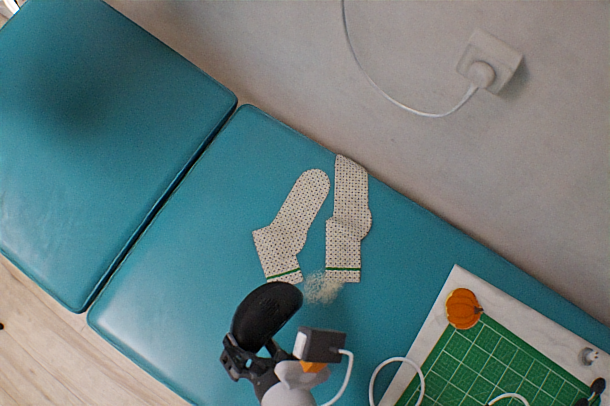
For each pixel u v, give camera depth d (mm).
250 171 1204
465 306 1104
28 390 1615
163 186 1186
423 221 1180
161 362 1062
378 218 1177
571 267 1141
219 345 1078
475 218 1241
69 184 1127
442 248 1161
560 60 674
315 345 724
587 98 698
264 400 762
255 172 1203
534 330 1102
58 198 1116
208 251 1142
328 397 1052
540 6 616
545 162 894
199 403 1043
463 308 1103
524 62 726
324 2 888
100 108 1173
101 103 1175
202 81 1248
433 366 1071
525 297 1129
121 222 1145
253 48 1171
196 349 1073
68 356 1667
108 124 1173
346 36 896
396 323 1106
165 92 1220
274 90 1292
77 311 1093
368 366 1075
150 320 1089
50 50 1161
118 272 1126
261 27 1075
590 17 573
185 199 1180
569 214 976
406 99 1001
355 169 1214
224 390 1049
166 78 1226
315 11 925
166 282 1117
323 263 1141
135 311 1094
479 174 1068
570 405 1042
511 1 642
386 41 885
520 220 1118
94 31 1198
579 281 1170
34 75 1143
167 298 1106
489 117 892
